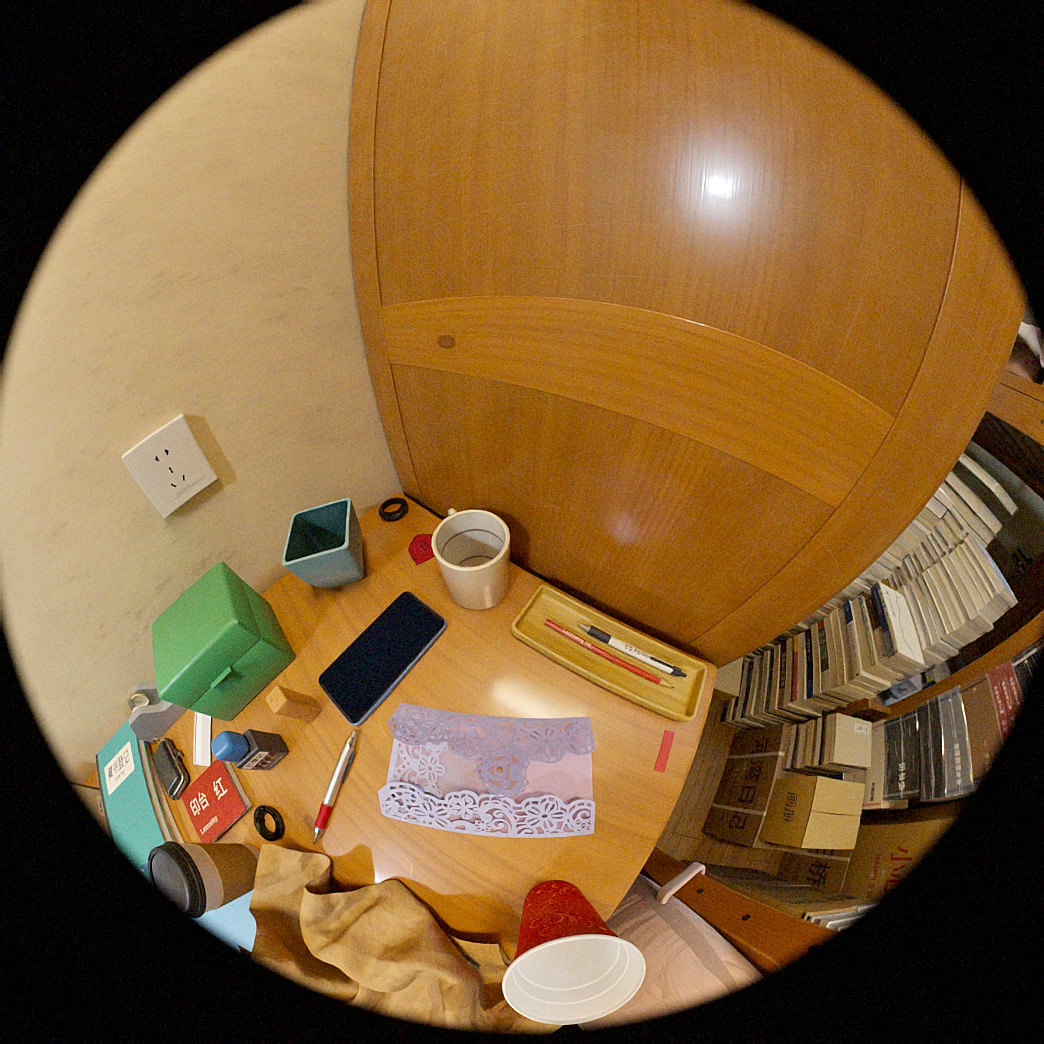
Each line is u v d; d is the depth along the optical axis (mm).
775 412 107
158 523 121
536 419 212
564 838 110
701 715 188
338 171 122
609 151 69
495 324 179
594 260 119
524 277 147
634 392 154
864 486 84
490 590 263
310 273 182
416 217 148
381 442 386
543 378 185
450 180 115
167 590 131
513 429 233
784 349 89
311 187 115
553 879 77
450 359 223
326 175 116
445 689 218
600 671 235
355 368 296
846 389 73
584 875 78
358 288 232
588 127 61
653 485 184
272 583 279
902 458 59
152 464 104
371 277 212
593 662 242
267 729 137
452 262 163
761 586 166
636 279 114
